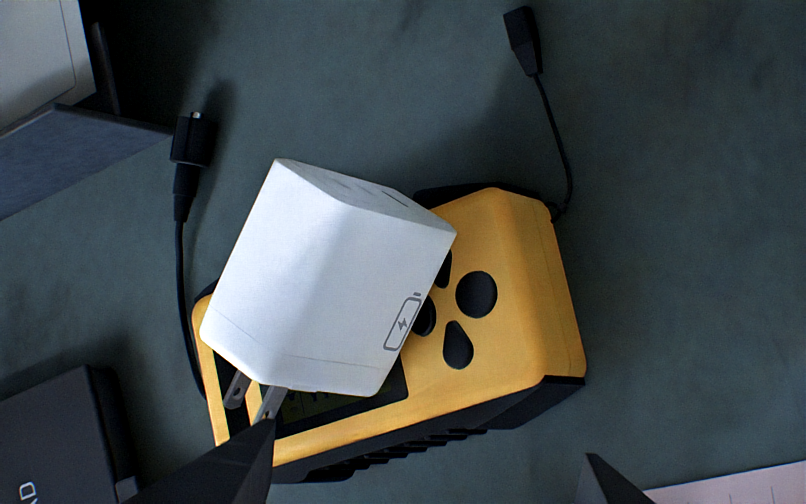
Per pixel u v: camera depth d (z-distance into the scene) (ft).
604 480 0.684
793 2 1.453
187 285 1.789
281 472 1.591
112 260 1.849
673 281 1.495
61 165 1.812
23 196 1.880
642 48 1.528
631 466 1.502
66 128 1.706
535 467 1.553
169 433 1.786
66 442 1.793
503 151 1.598
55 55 1.779
